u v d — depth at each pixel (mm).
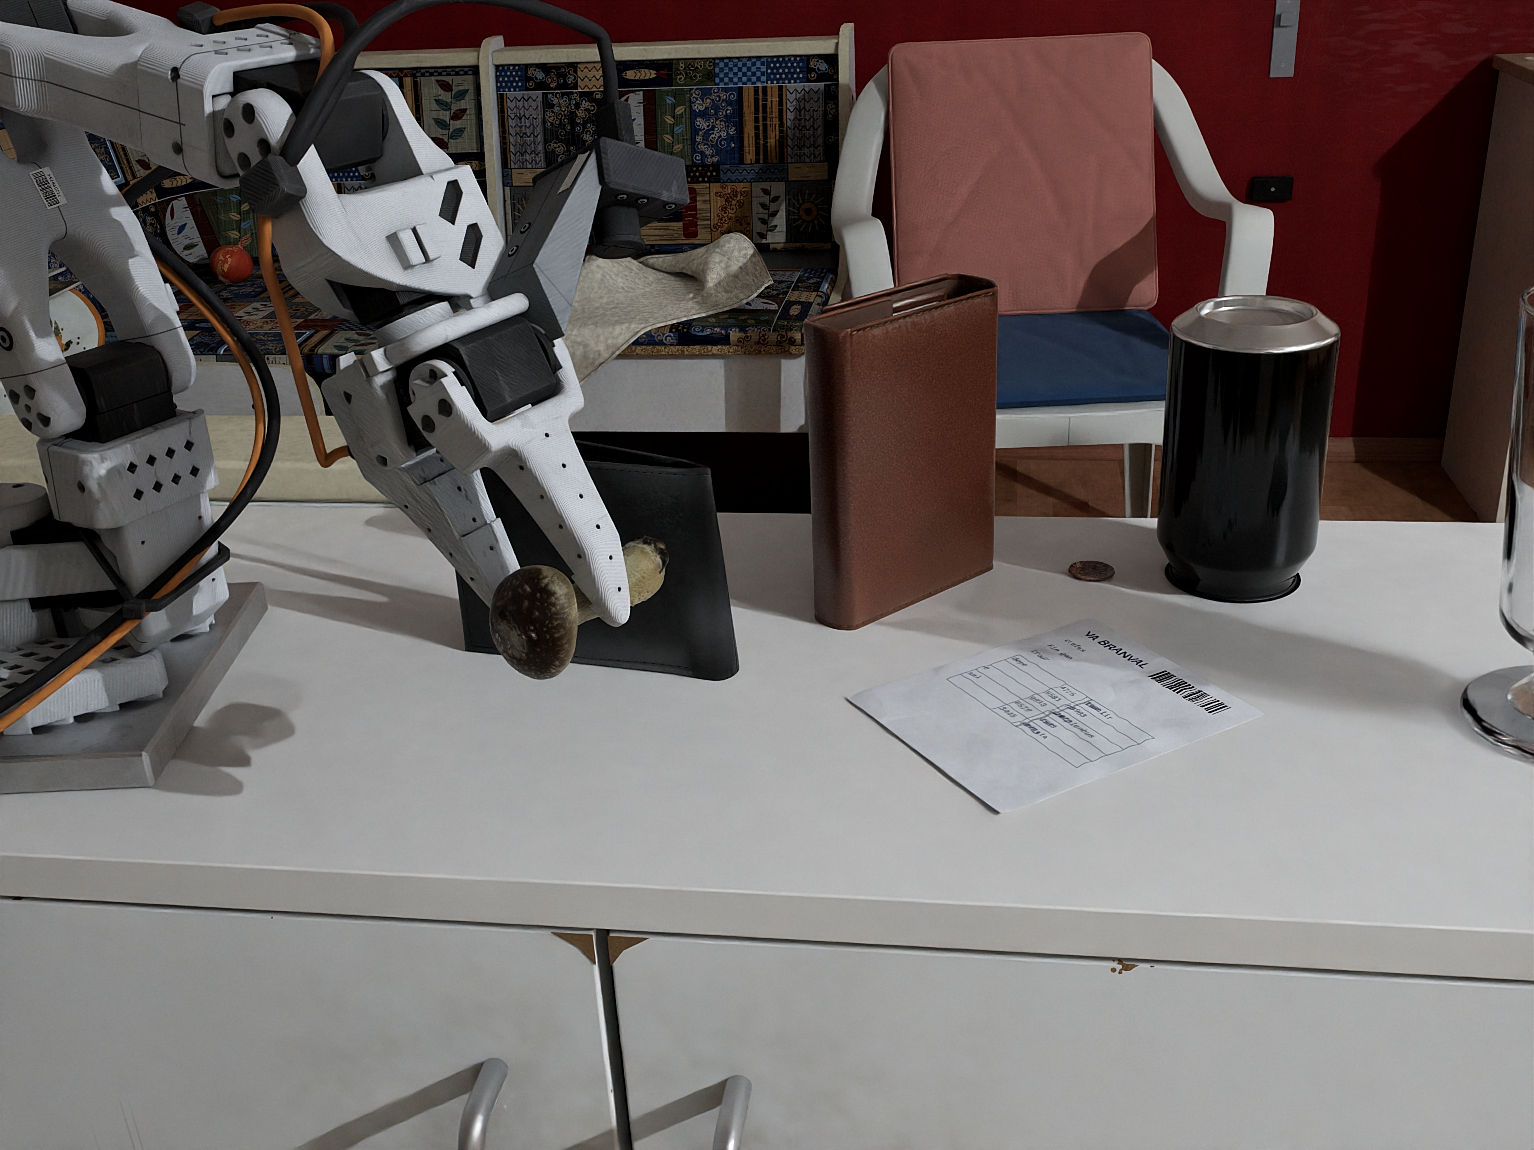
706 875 484
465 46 2850
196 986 530
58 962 534
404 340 422
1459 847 479
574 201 457
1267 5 2624
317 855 504
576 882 484
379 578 704
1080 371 2102
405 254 430
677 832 507
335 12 453
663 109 2664
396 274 431
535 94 2693
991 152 2349
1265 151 2725
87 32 501
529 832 511
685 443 3112
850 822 507
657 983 499
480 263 457
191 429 551
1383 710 557
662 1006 503
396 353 425
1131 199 2347
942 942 473
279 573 715
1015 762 535
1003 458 3022
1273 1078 479
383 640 646
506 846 504
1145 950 463
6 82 458
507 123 2715
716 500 2899
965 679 591
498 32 2831
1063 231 2350
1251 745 539
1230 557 628
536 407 440
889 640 625
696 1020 503
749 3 2745
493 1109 534
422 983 514
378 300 441
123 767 542
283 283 2711
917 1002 487
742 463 3073
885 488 620
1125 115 2340
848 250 2055
